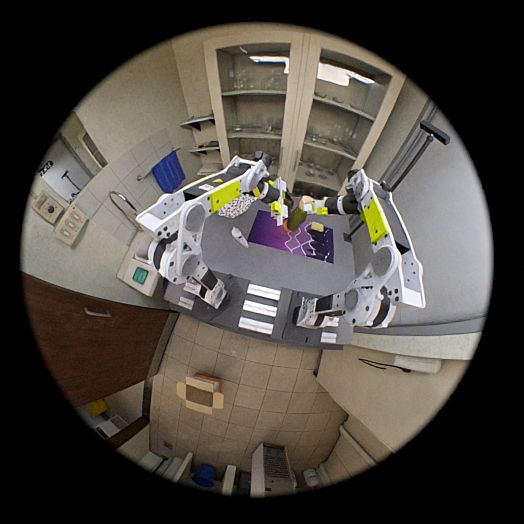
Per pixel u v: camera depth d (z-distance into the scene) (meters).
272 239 0.716
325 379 0.786
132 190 0.615
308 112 0.440
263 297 0.587
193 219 0.166
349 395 0.464
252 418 0.810
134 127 0.387
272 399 0.921
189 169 1.138
